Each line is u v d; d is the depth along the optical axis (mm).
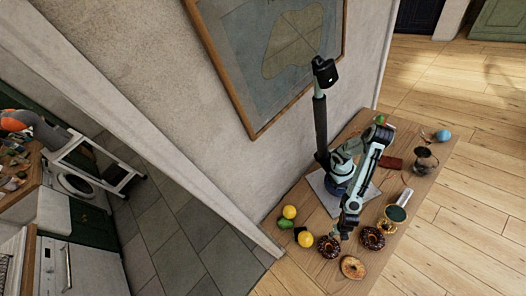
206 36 437
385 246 855
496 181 1539
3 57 2809
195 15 403
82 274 1483
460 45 2603
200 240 1941
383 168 1074
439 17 2729
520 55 2224
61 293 1261
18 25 264
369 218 941
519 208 1398
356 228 930
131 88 401
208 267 1759
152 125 444
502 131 1762
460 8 2424
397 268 1385
